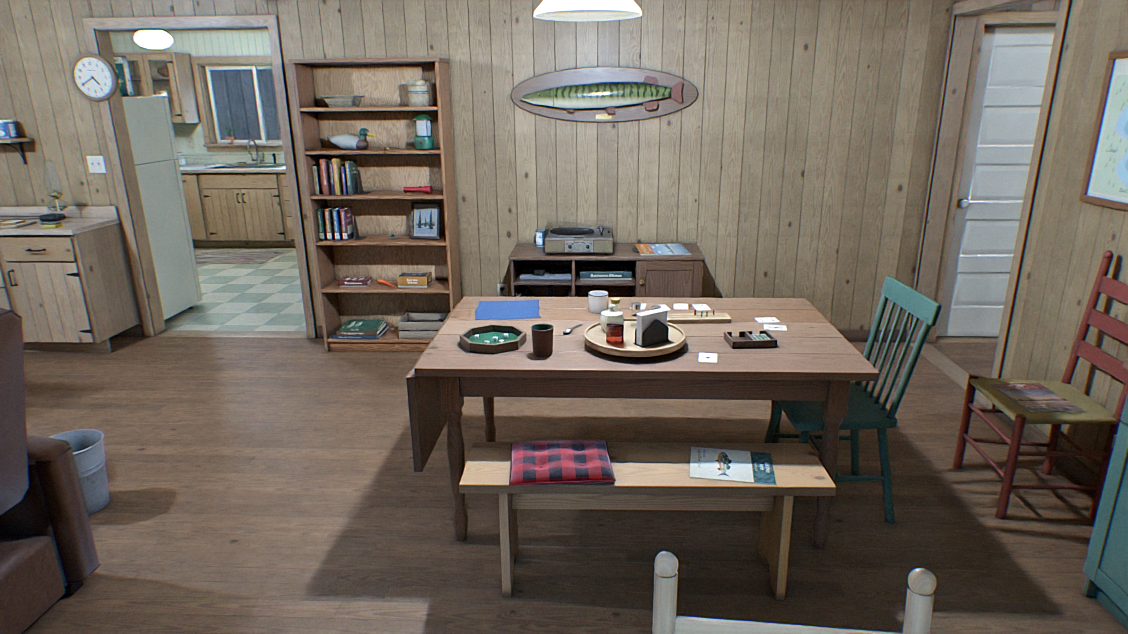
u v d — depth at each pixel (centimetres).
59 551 240.1
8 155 479.6
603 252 437.7
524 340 268.7
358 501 301.0
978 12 403.8
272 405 396.1
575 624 229.7
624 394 251.2
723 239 472.3
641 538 273.9
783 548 234.6
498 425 369.2
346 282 471.3
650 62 441.1
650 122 452.0
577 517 288.0
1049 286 332.6
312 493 307.5
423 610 236.7
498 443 255.0
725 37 434.6
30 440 233.0
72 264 452.9
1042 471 317.4
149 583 251.3
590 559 261.8
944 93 435.3
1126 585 219.6
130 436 361.3
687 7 430.5
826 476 230.8
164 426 371.9
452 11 437.9
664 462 240.6
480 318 299.2
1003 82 442.7
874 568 255.3
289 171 471.7
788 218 465.9
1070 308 317.6
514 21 437.9
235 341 501.1
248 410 390.0
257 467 329.6
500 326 278.9
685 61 439.9
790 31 431.7
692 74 442.0
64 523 237.1
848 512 289.6
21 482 223.6
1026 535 273.3
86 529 246.0
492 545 270.6
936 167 448.2
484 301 323.9
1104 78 294.0
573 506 245.4
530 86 446.8
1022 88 442.7
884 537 273.0
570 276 447.6
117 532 281.2
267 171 774.3
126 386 424.4
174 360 465.8
